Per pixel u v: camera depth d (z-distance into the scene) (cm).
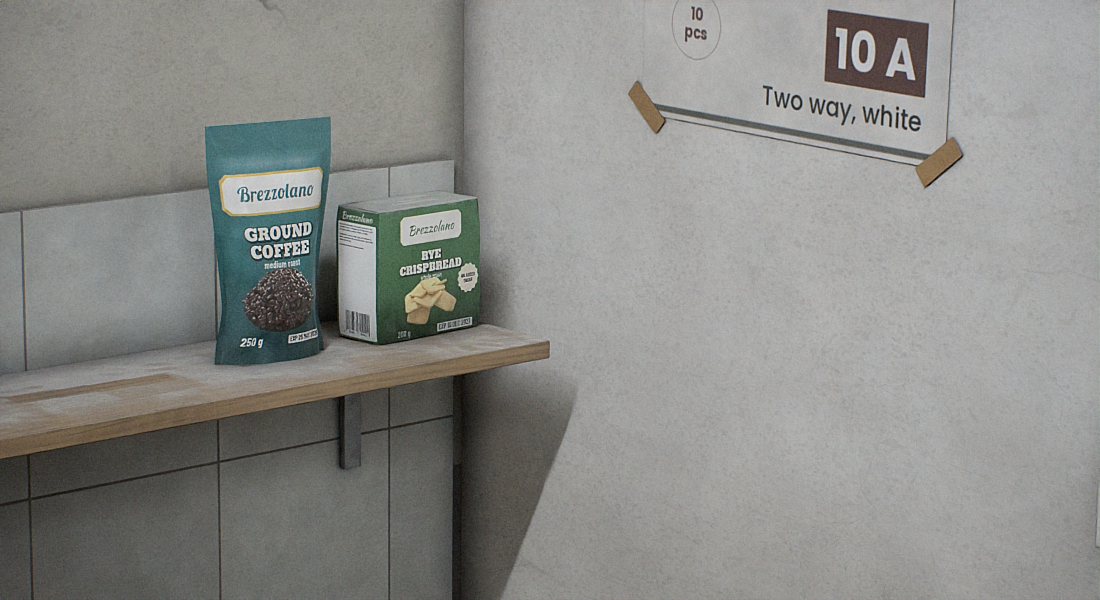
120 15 243.1
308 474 264.4
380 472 270.3
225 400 232.7
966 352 226.4
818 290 238.1
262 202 242.2
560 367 265.1
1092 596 219.9
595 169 257.6
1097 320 215.9
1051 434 220.8
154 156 247.9
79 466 246.9
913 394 231.4
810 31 234.6
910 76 226.9
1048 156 217.4
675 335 252.3
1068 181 216.2
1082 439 218.6
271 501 261.9
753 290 244.0
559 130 260.7
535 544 271.4
